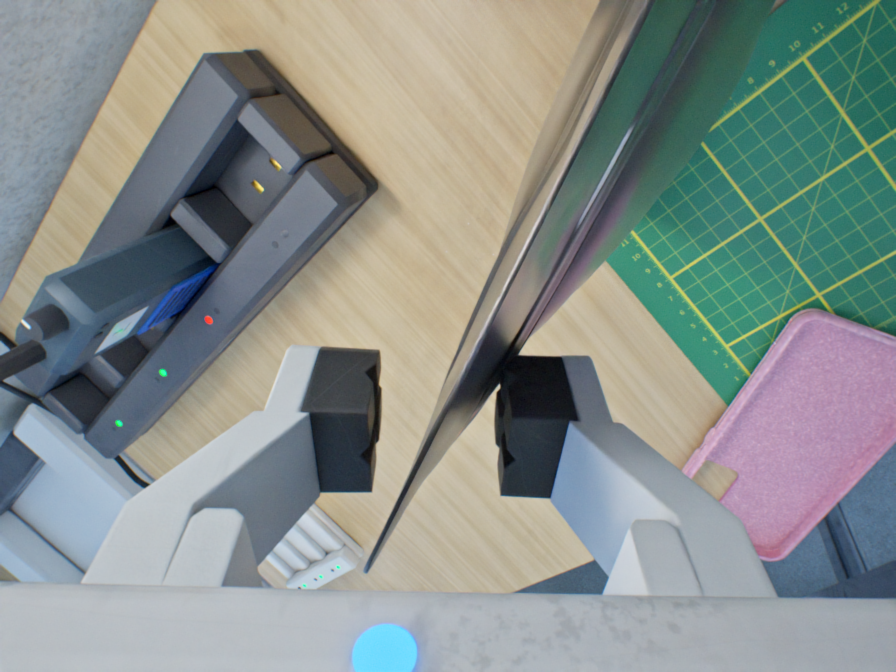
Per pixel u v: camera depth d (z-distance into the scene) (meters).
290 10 0.294
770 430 0.320
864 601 0.052
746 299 0.292
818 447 0.317
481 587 0.453
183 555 0.059
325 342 0.386
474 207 0.314
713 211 0.278
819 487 0.329
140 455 0.502
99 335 0.272
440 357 0.365
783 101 0.250
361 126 0.311
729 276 0.289
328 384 0.083
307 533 0.472
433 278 0.341
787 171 0.261
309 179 0.285
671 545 0.063
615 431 0.078
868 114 0.243
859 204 0.259
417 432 0.399
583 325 0.327
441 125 0.299
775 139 0.257
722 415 0.328
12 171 0.377
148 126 0.349
